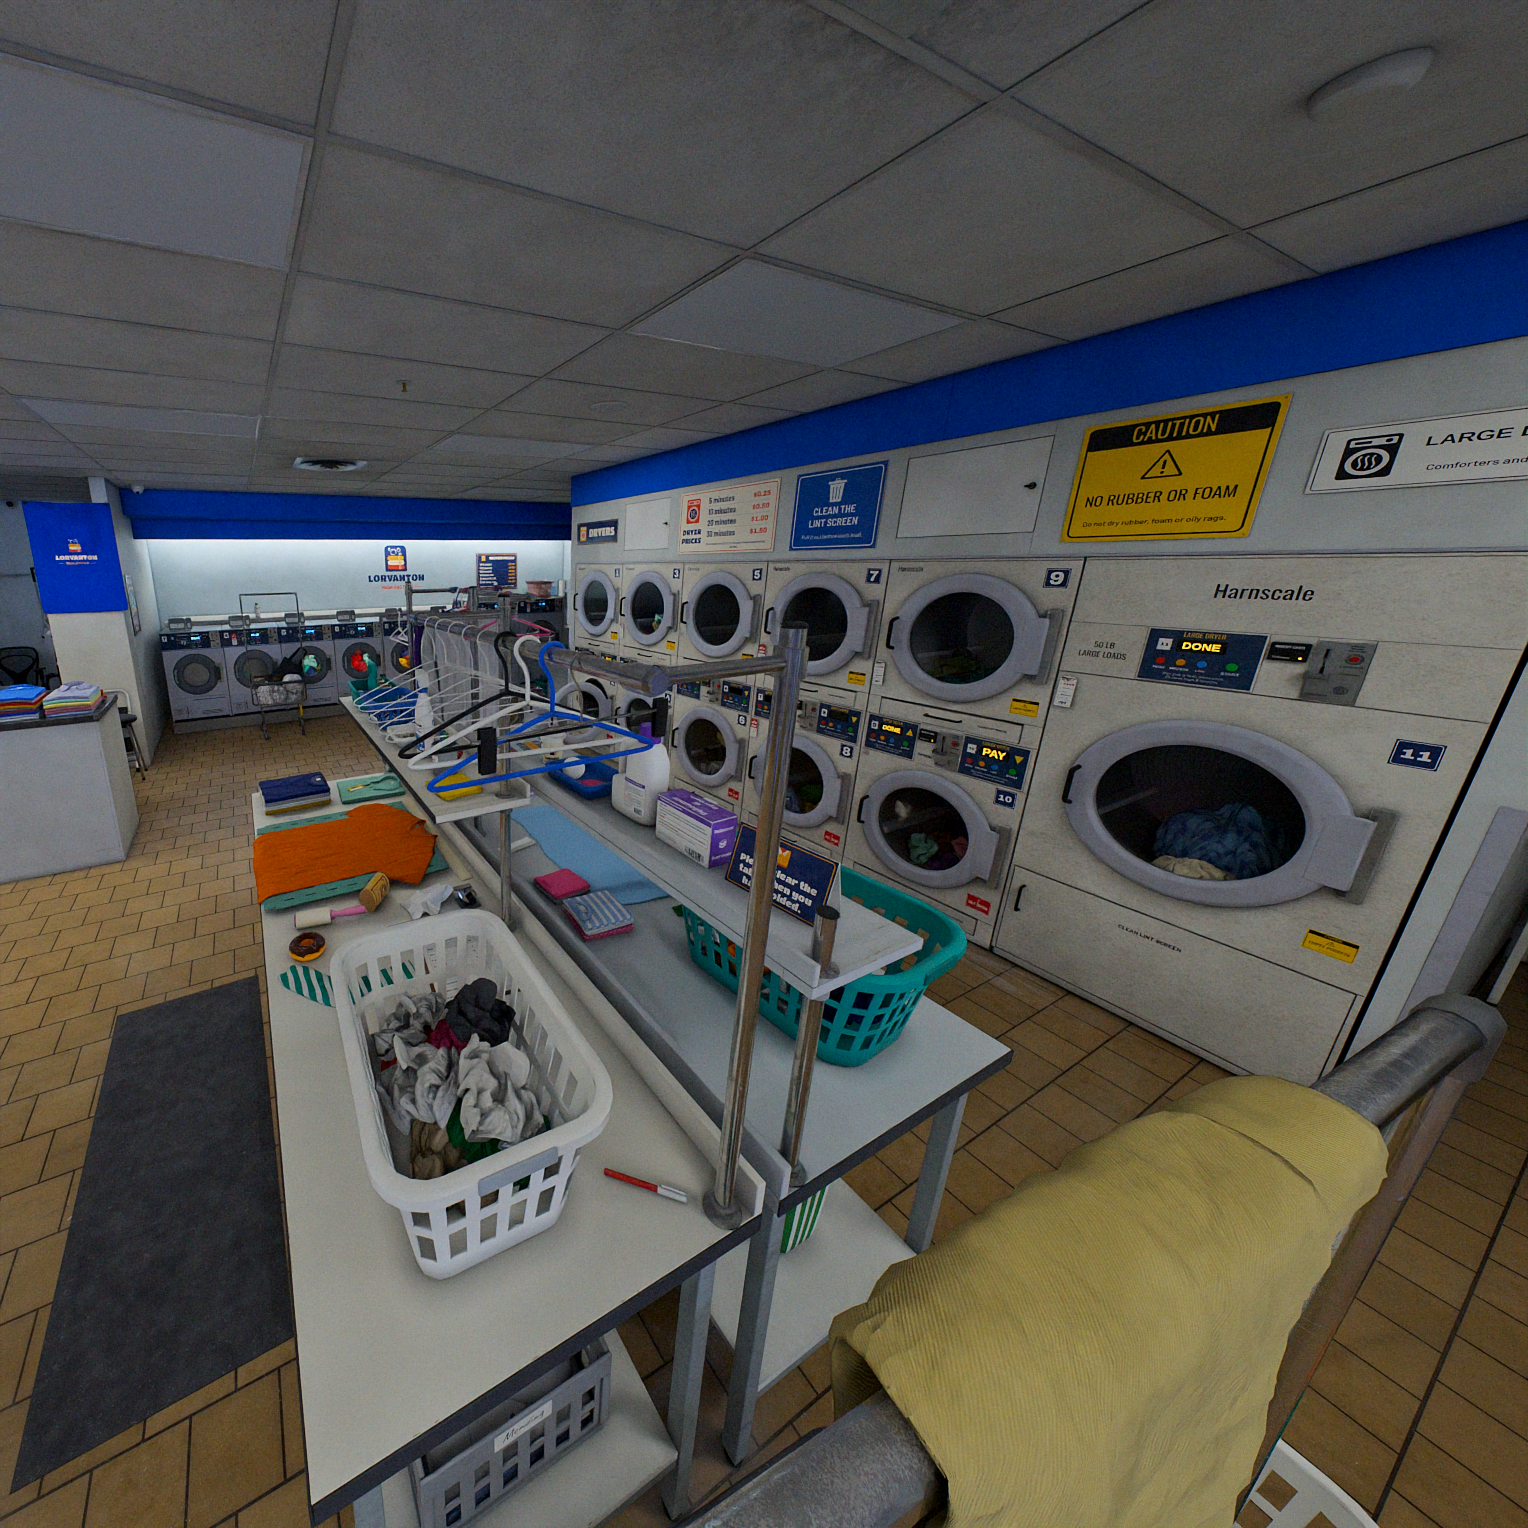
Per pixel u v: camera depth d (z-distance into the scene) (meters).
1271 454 1.950
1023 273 1.785
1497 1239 1.665
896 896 1.379
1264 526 1.983
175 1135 2.020
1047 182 1.351
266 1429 1.335
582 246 1.594
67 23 0.921
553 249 1.607
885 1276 0.237
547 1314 0.838
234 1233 1.719
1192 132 1.198
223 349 2.303
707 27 0.945
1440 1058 0.331
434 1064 1.027
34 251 1.576
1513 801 1.643
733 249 1.615
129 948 3.038
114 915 3.330
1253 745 2.035
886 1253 1.446
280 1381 1.413
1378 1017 1.888
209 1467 1.280
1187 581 2.158
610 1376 1.125
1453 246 1.625
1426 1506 1.202
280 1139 1.103
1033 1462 0.182
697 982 1.494
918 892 3.311
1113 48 0.996
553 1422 1.083
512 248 1.598
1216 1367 0.219
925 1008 1.396
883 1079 1.208
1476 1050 0.351
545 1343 0.807
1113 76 1.055
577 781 1.597
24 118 1.105
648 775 1.376
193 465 4.879
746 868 1.139
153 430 3.595
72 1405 1.370
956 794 2.922
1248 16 0.941
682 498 4.476
